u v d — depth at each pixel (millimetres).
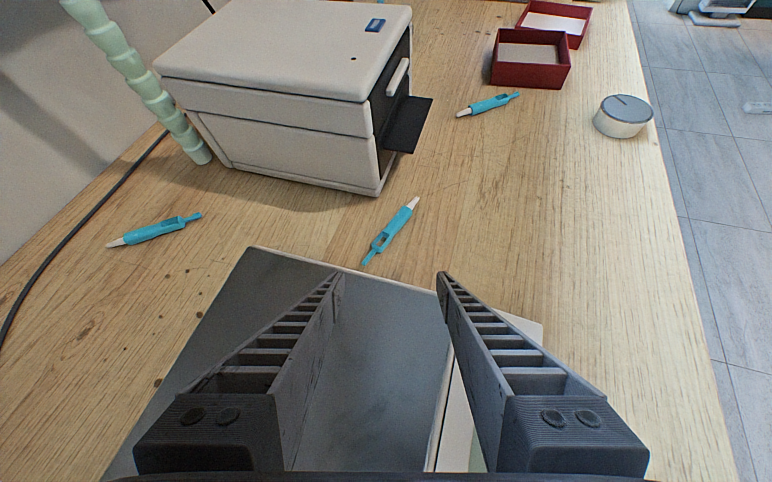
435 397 172
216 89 229
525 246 255
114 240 285
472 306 115
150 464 57
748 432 886
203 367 188
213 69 217
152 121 385
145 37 356
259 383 76
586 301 227
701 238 1232
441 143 329
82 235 291
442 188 295
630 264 240
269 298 211
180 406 63
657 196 274
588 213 269
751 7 2077
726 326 1046
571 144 316
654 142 310
